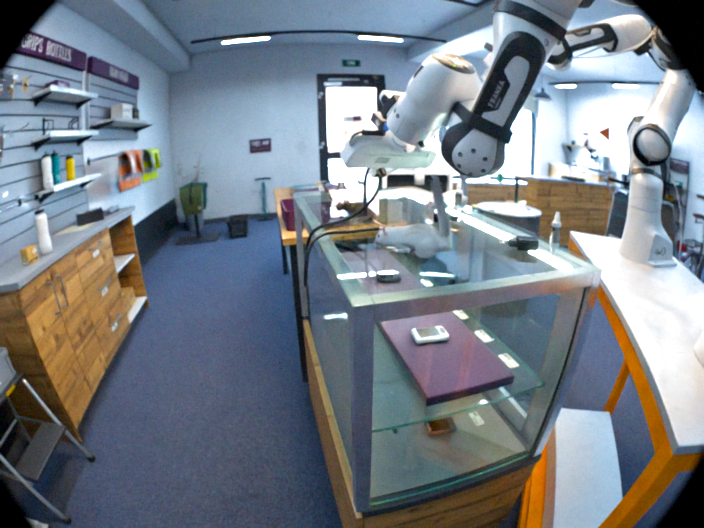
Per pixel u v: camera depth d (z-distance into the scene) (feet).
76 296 4.857
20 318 3.267
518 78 1.228
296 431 4.938
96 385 5.071
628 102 14.256
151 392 5.597
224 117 16.448
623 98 14.542
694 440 0.665
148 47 9.899
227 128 16.694
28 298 3.400
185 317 8.348
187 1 8.167
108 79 7.849
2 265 3.905
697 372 0.979
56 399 3.770
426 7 10.423
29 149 4.553
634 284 1.950
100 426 4.578
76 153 6.698
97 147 8.028
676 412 0.827
